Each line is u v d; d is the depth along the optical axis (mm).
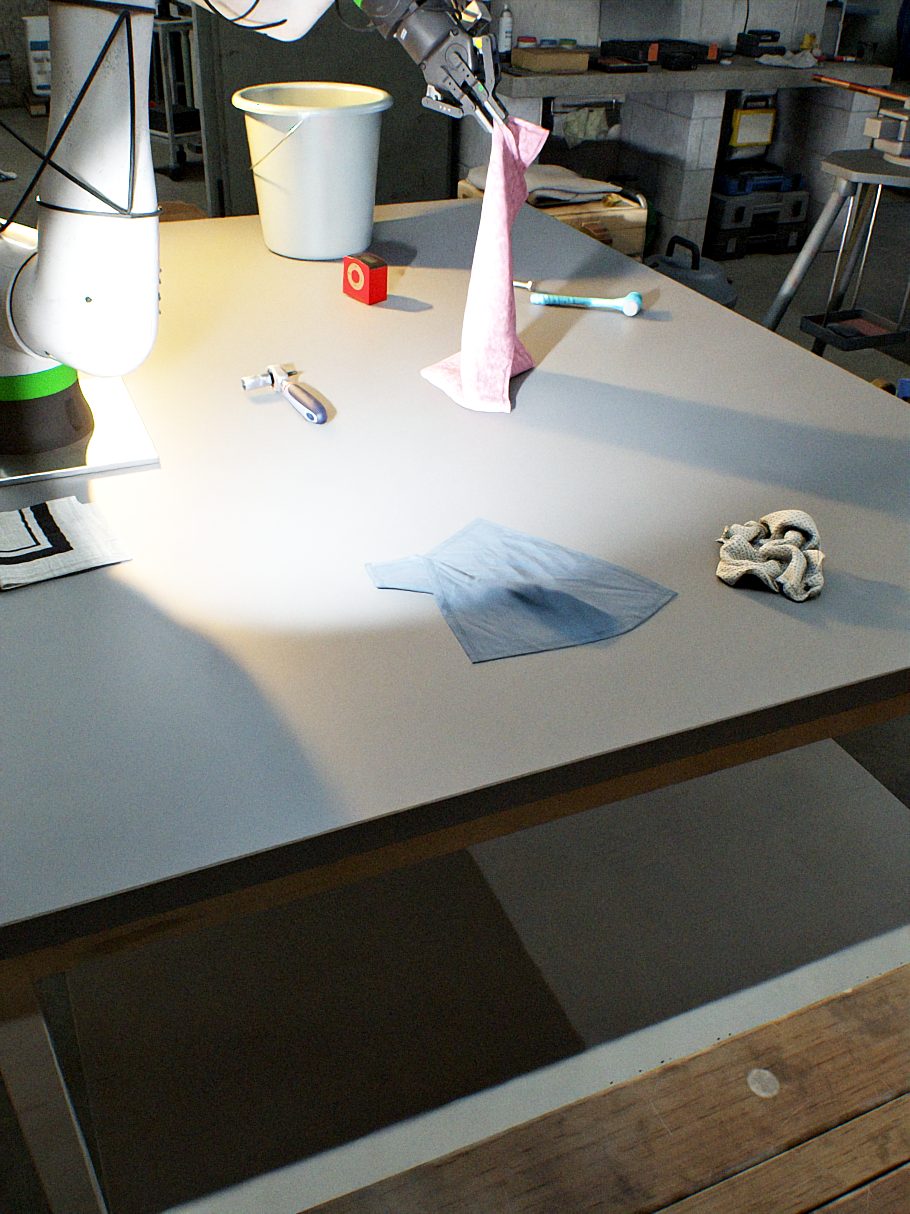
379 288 1831
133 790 852
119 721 920
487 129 1426
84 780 860
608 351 1682
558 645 1027
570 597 1060
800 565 1108
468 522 1223
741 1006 1335
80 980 1339
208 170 4256
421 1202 484
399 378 1570
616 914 1448
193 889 795
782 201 4768
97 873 781
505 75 3983
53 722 917
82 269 1097
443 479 1309
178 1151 1162
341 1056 1263
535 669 997
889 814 1621
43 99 7164
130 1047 1264
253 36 3923
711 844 1559
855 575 1150
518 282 1923
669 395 1543
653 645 1034
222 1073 1241
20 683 959
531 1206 484
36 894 763
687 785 1659
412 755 894
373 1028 1295
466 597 1082
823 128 4800
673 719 943
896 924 1448
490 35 1364
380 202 4401
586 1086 1241
